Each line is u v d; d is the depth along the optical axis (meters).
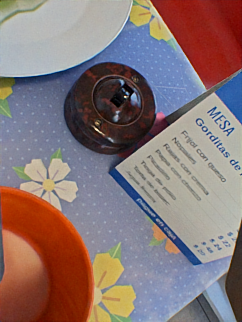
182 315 1.083
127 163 0.276
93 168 0.292
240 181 0.226
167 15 0.789
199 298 1.117
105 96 0.270
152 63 0.337
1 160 0.267
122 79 0.282
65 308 0.228
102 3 0.321
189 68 0.352
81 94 0.271
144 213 0.298
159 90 0.332
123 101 0.261
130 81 0.290
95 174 0.291
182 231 0.285
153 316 0.278
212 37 0.816
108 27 0.308
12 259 0.246
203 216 0.262
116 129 0.274
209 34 0.817
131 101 0.274
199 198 0.255
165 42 0.349
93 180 0.289
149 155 0.259
